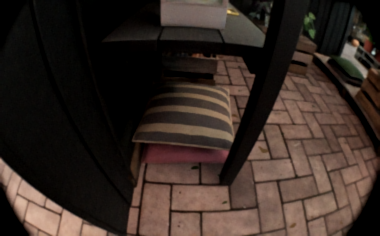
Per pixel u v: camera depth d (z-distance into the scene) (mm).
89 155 296
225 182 594
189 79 941
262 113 354
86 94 275
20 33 107
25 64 127
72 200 218
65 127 221
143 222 503
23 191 474
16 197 440
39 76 155
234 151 469
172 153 633
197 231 491
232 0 1258
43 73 162
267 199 570
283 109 937
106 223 332
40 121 163
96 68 372
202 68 890
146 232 478
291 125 848
